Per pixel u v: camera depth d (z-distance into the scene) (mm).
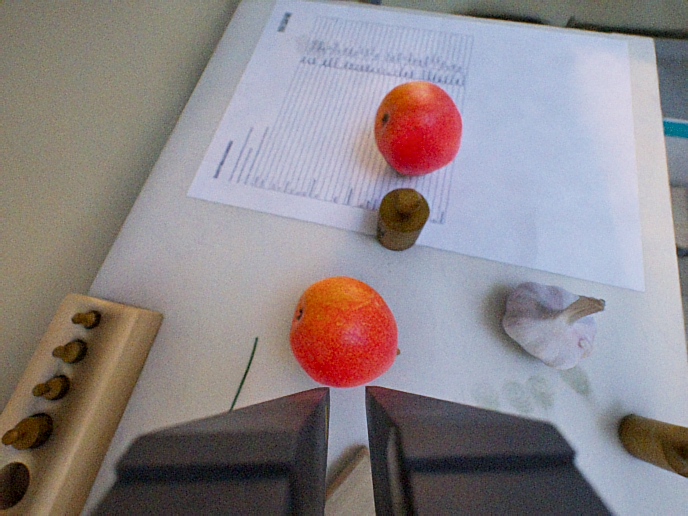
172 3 295
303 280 248
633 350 221
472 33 331
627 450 199
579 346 185
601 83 302
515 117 292
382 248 254
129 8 255
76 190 245
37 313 236
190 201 276
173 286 250
